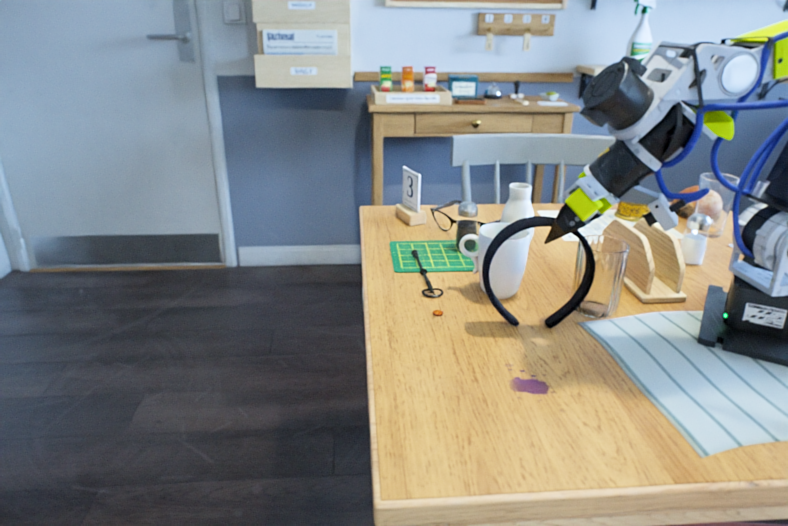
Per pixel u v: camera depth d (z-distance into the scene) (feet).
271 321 7.206
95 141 7.843
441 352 2.232
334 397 5.796
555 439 1.779
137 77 7.561
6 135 7.715
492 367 2.141
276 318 7.279
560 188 4.624
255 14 7.054
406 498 1.554
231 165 8.174
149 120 7.793
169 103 7.727
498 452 1.723
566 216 2.113
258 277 8.399
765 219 2.201
